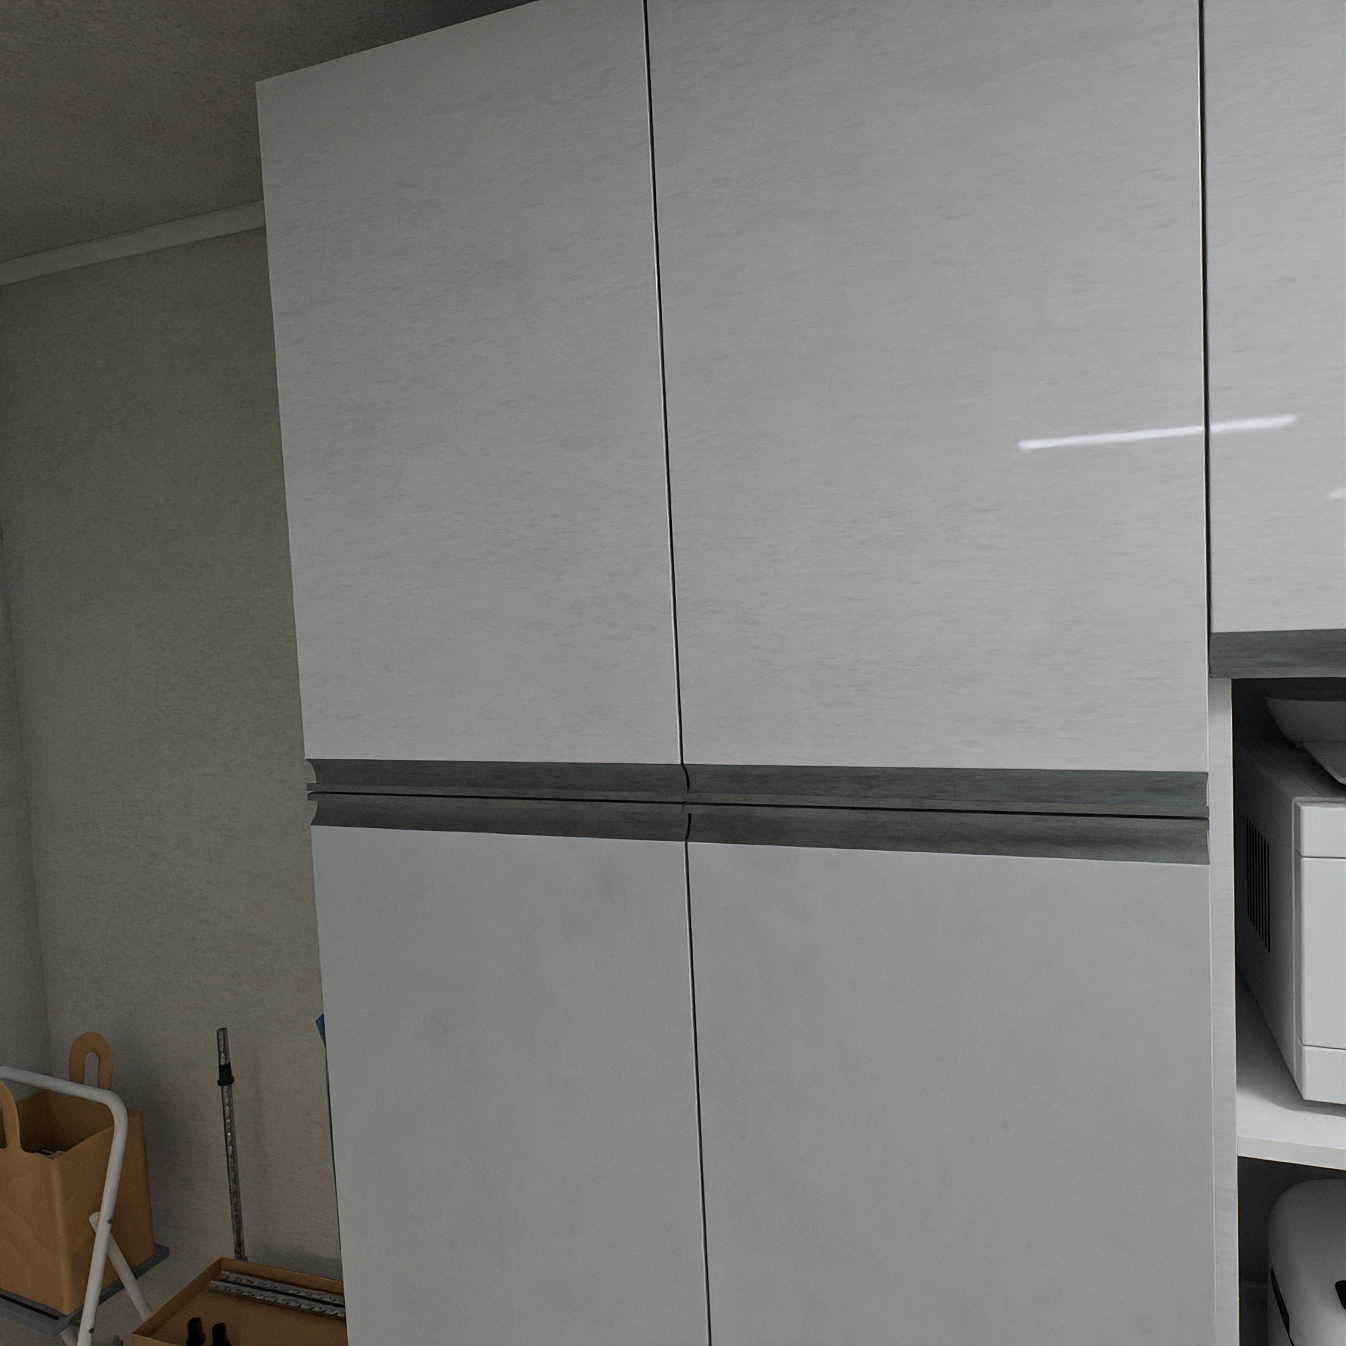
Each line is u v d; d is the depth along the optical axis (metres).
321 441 1.082
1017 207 0.821
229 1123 1.844
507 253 0.986
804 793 0.940
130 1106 2.086
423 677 1.060
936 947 0.892
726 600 0.935
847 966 0.922
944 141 0.836
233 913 1.944
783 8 0.874
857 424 0.880
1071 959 0.852
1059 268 0.813
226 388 1.849
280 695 1.861
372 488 1.064
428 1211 1.113
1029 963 0.864
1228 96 0.762
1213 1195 0.828
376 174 1.032
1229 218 0.769
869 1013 0.918
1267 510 0.775
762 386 0.907
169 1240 2.076
